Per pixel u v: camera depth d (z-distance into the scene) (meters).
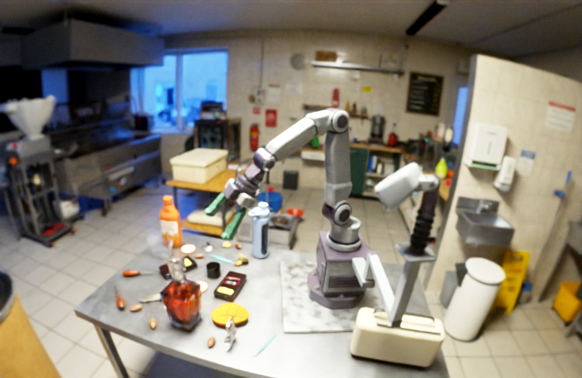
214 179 2.928
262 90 4.696
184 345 0.774
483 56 1.698
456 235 2.180
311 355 0.780
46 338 1.510
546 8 1.656
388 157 4.706
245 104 4.903
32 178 2.633
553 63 2.684
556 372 1.358
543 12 1.753
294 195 4.676
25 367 0.768
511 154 1.874
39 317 1.667
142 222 3.401
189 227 2.933
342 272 0.921
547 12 1.720
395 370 0.720
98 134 3.914
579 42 2.054
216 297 0.998
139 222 3.393
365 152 4.350
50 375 0.925
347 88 4.487
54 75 4.263
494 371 1.496
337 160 0.826
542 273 2.111
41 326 1.594
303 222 3.730
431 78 4.132
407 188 0.419
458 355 1.679
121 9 2.870
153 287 1.014
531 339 1.708
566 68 2.441
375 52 4.203
